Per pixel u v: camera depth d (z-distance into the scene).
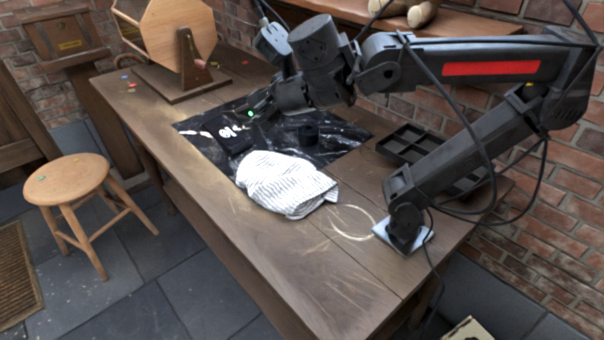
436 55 0.410
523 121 0.474
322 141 0.931
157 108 1.100
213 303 1.404
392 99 1.025
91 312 1.386
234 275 1.252
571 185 0.745
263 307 1.154
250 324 1.332
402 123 1.036
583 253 0.794
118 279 1.502
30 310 1.392
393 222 0.638
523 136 0.491
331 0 0.857
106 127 1.710
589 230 0.760
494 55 0.411
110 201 1.706
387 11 0.711
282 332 1.087
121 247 1.637
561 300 0.893
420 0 0.691
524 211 0.533
